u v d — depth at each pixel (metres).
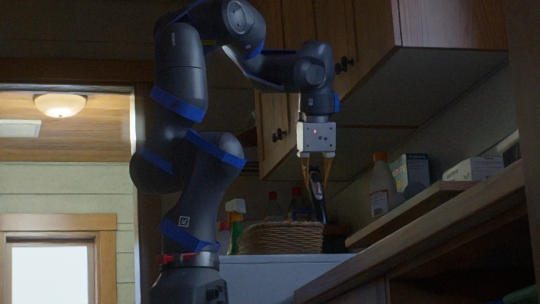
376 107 3.426
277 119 4.023
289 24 3.891
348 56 3.279
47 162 7.402
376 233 3.341
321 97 2.954
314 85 2.895
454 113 3.392
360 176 4.184
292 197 4.872
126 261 7.355
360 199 4.170
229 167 2.390
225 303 2.379
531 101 1.410
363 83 3.215
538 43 1.395
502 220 1.779
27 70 4.723
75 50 4.816
